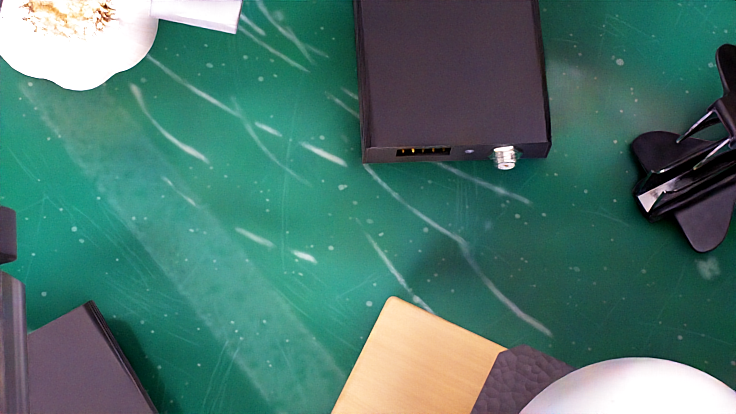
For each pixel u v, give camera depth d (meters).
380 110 0.470
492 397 0.429
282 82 0.486
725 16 0.495
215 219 0.474
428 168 0.480
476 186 0.478
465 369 0.454
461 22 0.478
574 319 0.467
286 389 0.460
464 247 0.473
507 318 0.467
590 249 0.473
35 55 0.456
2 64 0.486
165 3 0.402
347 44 0.490
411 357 0.454
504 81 0.473
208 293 0.468
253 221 0.474
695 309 0.469
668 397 0.344
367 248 0.472
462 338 0.456
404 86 0.472
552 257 0.473
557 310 0.468
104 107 0.483
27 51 0.455
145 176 0.477
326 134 0.482
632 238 0.475
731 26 0.494
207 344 0.464
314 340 0.464
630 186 0.479
